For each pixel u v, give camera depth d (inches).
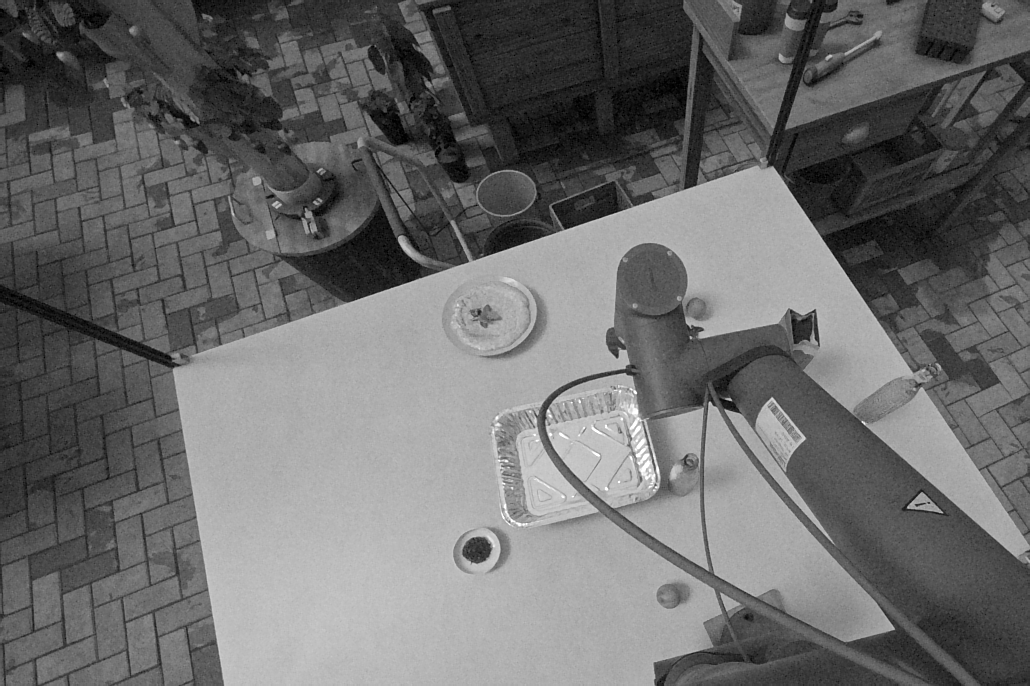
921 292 72.84
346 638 27.37
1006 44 41.83
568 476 6.97
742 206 37.63
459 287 33.73
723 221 37.14
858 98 39.42
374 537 29.16
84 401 64.69
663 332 15.68
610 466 30.83
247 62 45.31
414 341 33.36
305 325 33.57
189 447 30.67
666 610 28.20
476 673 26.95
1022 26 42.61
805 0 36.79
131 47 37.69
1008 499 63.18
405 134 79.65
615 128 81.93
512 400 32.13
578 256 35.85
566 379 32.70
